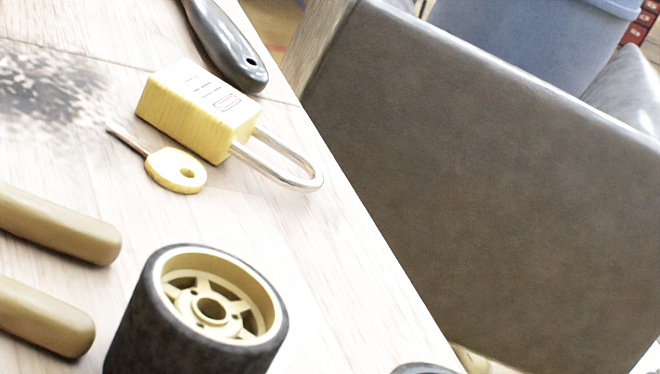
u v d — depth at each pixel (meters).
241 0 3.252
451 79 1.278
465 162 1.326
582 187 1.339
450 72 1.274
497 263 1.398
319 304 0.347
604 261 1.389
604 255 1.384
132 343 0.249
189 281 0.272
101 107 0.391
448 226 1.372
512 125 1.303
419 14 3.925
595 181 1.335
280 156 0.431
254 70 0.463
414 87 1.283
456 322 1.455
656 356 2.470
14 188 0.296
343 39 1.262
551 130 1.305
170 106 0.391
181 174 0.369
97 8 0.472
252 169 0.408
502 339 1.466
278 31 3.164
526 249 1.385
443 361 0.353
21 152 0.337
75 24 0.445
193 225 0.351
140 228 0.334
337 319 0.344
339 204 0.419
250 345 0.246
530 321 1.445
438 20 2.265
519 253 1.388
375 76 1.278
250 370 0.248
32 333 0.256
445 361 0.354
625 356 1.474
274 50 3.000
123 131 0.377
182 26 0.503
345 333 0.339
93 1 0.477
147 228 0.336
